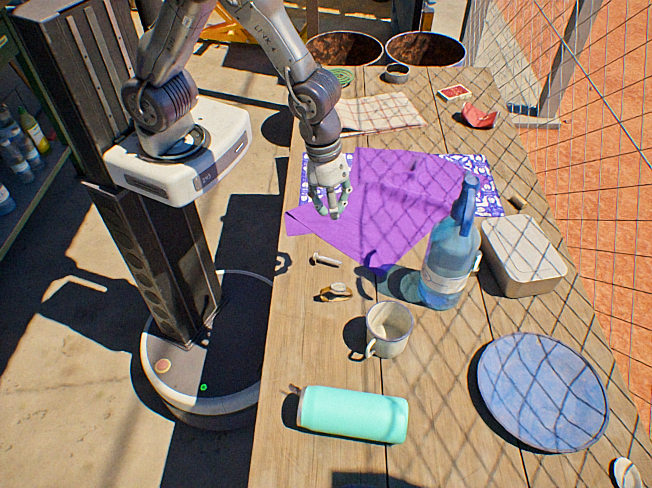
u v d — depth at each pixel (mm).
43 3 767
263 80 3061
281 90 2975
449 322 940
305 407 756
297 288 999
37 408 1590
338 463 761
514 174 1248
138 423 1554
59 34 758
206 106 1020
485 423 803
